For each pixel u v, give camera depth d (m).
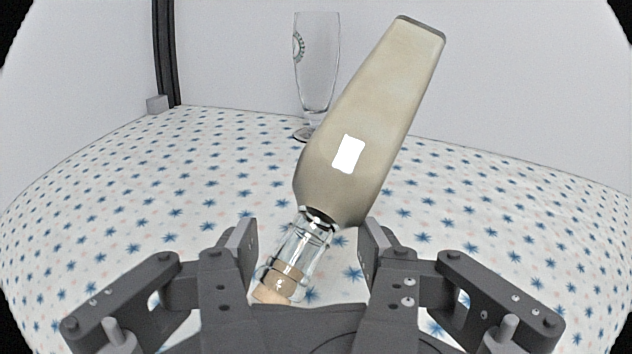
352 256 0.241
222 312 0.059
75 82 0.379
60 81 0.342
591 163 0.346
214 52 0.538
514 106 0.380
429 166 0.381
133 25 0.467
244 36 0.498
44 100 0.315
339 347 0.057
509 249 0.239
